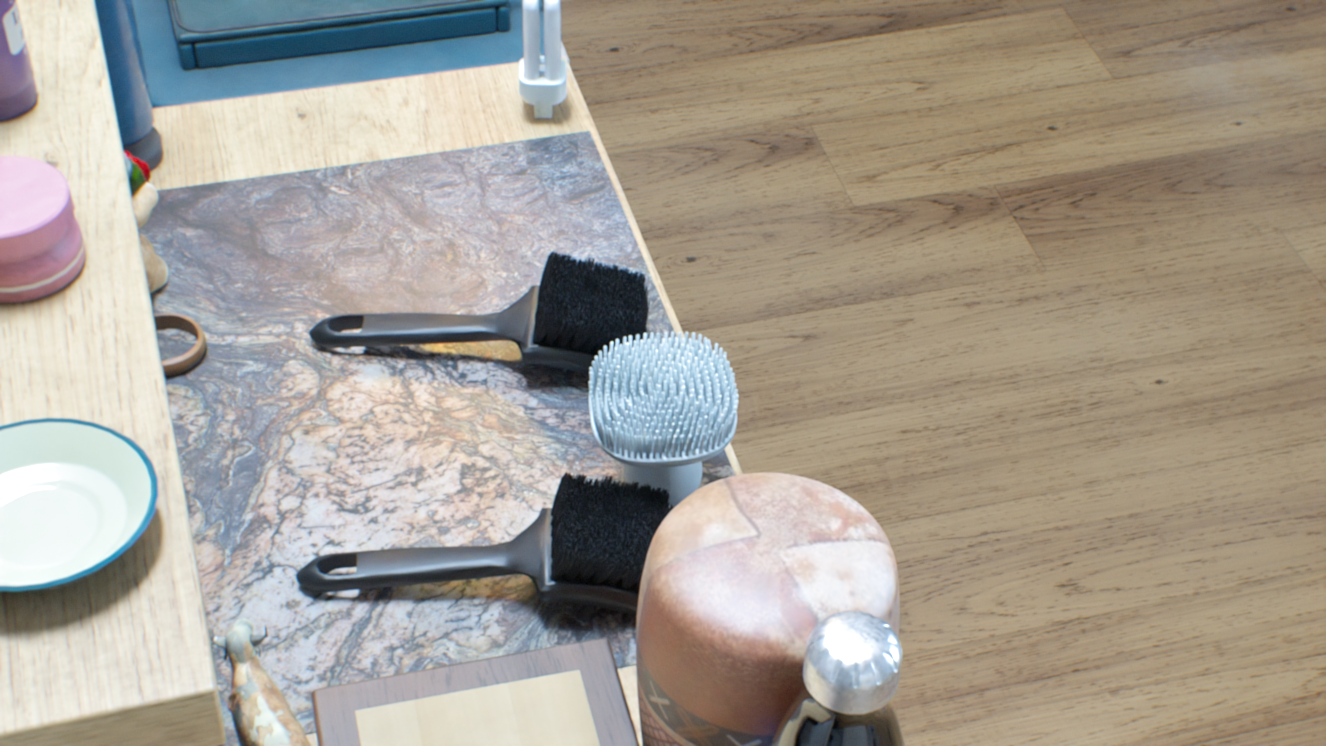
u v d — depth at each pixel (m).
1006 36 3.177
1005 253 2.820
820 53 3.125
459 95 1.576
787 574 0.971
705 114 3.007
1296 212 2.908
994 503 2.494
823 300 2.736
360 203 1.481
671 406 1.216
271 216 1.466
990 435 2.574
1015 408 2.610
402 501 1.283
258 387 1.347
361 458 1.307
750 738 0.985
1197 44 3.182
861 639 0.879
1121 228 2.868
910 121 3.018
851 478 2.511
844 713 0.888
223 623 1.210
